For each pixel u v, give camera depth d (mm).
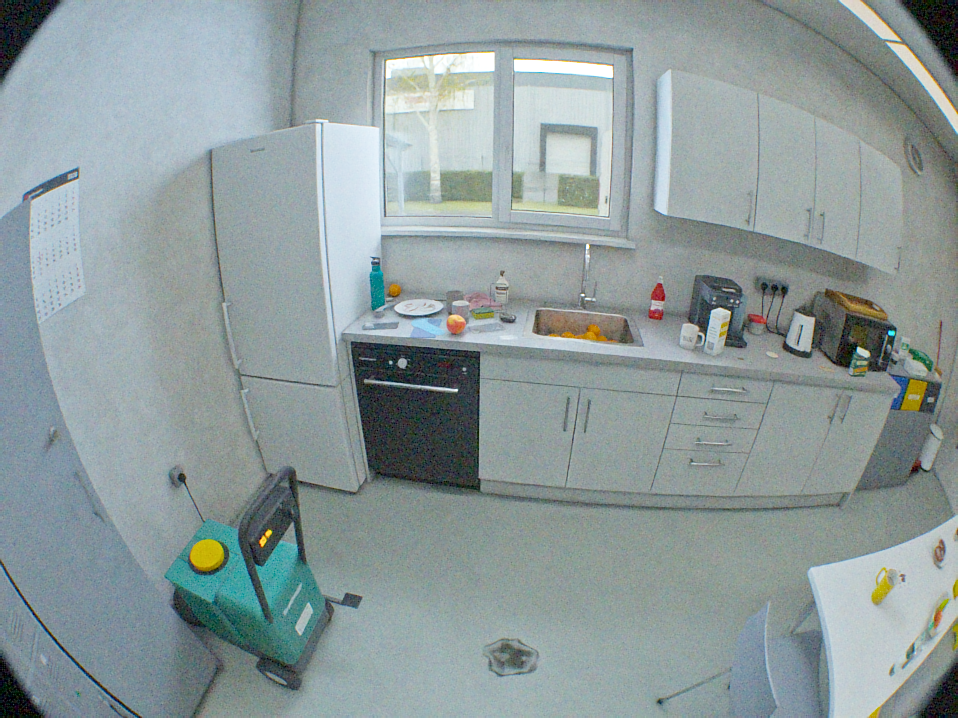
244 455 2129
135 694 617
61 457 636
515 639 1526
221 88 1449
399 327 2000
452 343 1874
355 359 2025
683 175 1638
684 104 1487
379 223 2229
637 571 1816
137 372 1344
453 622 1603
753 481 1956
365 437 2229
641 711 1155
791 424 1776
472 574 1842
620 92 1837
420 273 2414
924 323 1771
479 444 2130
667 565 1828
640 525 2086
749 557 1786
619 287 2249
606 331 2237
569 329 2270
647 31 1584
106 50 575
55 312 859
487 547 1991
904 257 1662
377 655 1429
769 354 1793
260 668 1165
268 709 1093
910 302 1768
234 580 1094
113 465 1194
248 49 1506
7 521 332
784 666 825
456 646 1494
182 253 1530
